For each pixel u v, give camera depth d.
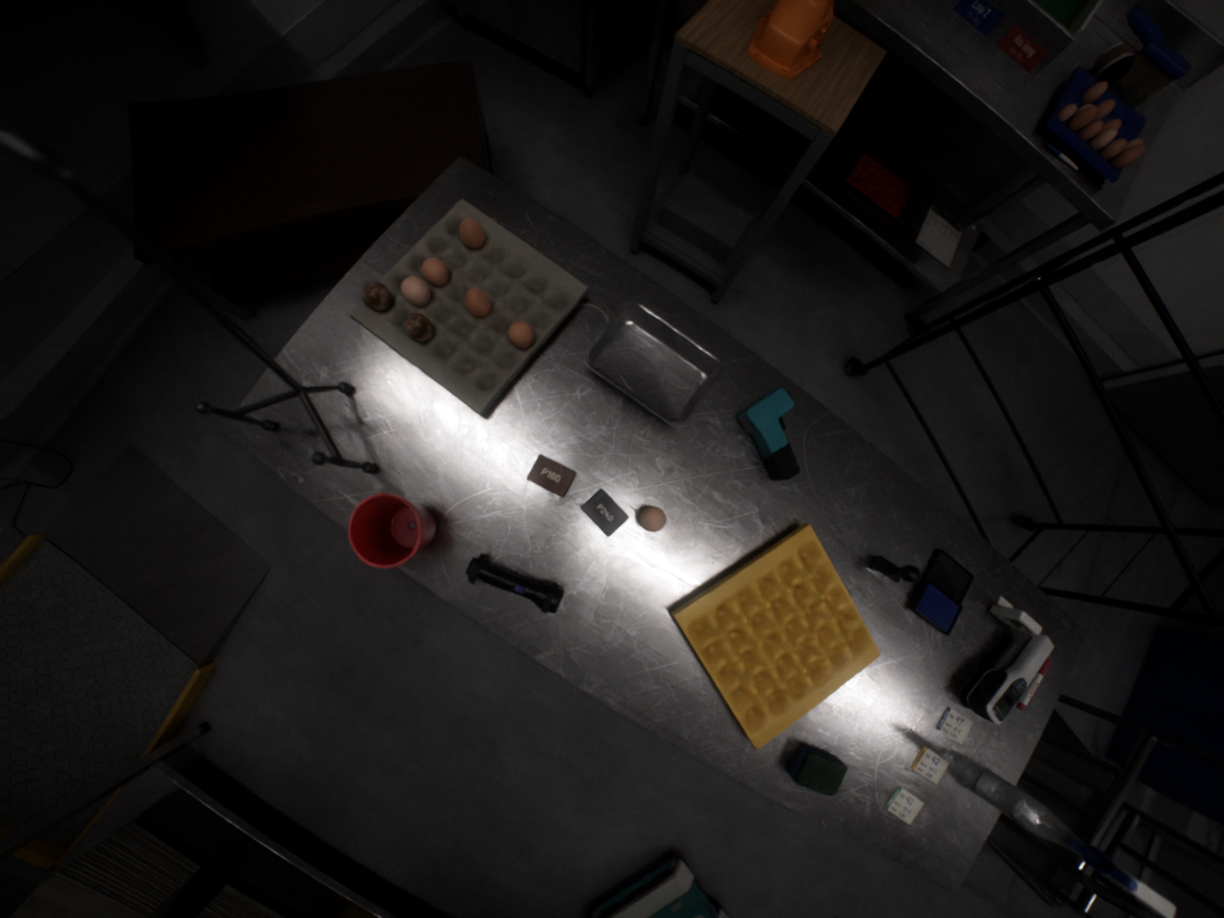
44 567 1.137
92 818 1.097
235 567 1.271
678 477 0.633
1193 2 0.933
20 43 0.822
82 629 1.138
